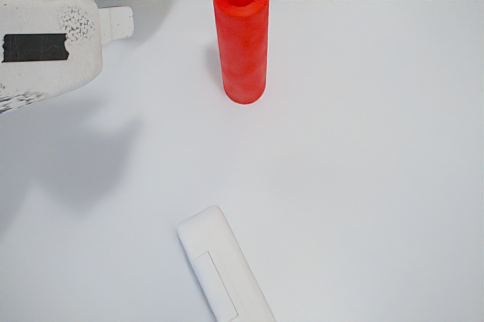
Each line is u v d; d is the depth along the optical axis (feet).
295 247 1.523
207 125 1.682
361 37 1.833
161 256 1.506
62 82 0.624
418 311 1.443
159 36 1.824
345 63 1.786
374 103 1.723
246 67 1.475
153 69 1.767
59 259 1.492
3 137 1.656
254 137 1.667
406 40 1.832
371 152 1.650
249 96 1.656
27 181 1.593
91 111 1.699
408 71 1.778
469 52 1.819
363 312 1.444
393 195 1.591
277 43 1.815
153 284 1.471
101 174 1.608
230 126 1.682
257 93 1.668
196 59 1.785
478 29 1.865
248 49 1.385
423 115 1.708
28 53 0.577
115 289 1.462
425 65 1.790
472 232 1.541
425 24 1.865
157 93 1.729
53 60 0.604
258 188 1.597
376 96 1.734
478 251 1.515
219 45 1.446
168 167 1.621
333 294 1.466
